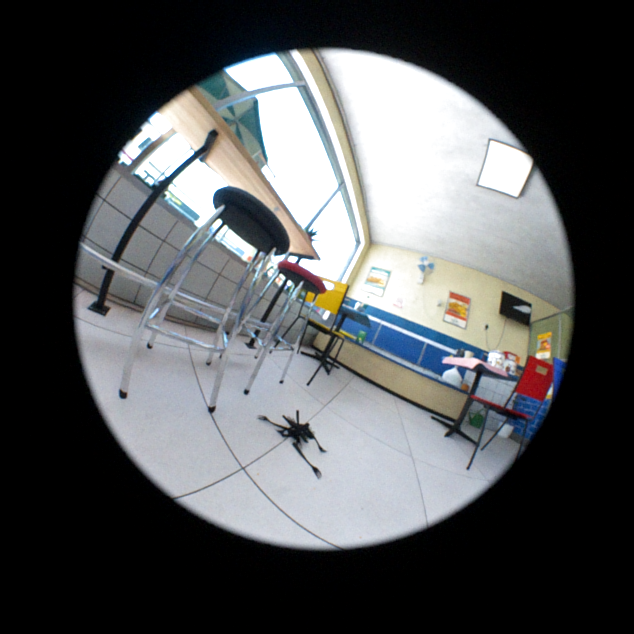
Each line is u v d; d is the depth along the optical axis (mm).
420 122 618
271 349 557
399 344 1957
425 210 1597
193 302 464
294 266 601
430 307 1994
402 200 1680
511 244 960
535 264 761
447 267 2074
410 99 439
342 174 1477
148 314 172
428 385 1276
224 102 268
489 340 1335
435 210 1491
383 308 2348
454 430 659
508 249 1048
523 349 932
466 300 1725
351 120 907
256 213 276
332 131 952
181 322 584
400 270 2474
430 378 1291
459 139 538
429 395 1220
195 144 292
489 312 1465
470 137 444
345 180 1560
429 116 511
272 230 324
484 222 1092
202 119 175
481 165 599
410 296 2216
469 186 892
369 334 2221
